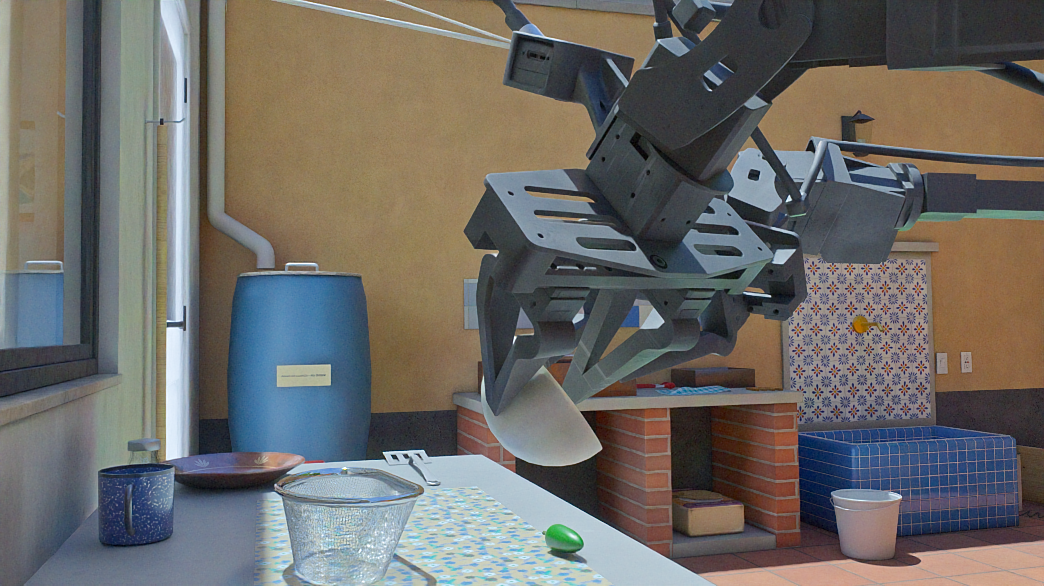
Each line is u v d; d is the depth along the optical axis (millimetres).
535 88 403
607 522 4295
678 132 335
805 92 4869
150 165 2242
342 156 4165
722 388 4114
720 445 4524
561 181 374
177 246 3083
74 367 1514
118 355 1748
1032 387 5197
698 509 4019
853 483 4178
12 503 1009
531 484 1367
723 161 355
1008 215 620
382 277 4190
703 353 473
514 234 332
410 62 4275
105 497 1002
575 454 425
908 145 5038
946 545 4053
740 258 400
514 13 443
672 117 334
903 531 4232
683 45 355
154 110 2296
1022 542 4090
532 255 330
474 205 4329
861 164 614
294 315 3460
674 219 368
